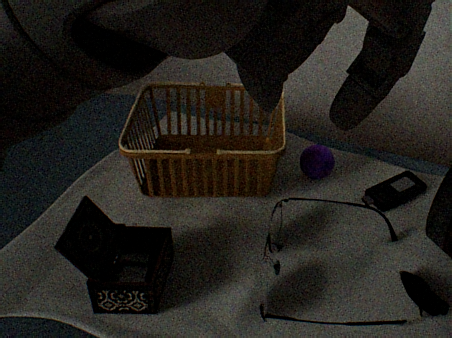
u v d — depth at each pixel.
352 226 0.550
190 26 0.151
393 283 0.491
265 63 0.229
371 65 0.288
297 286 0.475
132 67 0.186
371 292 0.479
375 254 0.519
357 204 0.539
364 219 0.562
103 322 0.422
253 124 0.696
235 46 0.232
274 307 0.453
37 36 0.145
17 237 0.487
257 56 0.226
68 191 0.548
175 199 0.556
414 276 0.488
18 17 0.143
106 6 0.143
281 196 0.579
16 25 0.146
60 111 0.177
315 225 0.546
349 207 0.576
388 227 0.538
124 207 0.537
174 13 0.142
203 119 0.693
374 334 0.441
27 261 0.466
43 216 0.514
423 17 0.263
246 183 0.543
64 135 0.632
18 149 0.600
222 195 0.550
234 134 0.670
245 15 0.166
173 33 0.151
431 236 0.490
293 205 0.568
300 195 0.584
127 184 0.568
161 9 0.140
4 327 0.411
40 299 0.434
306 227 0.542
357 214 0.567
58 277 0.455
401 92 0.798
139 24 0.143
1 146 0.178
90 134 0.639
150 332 0.419
